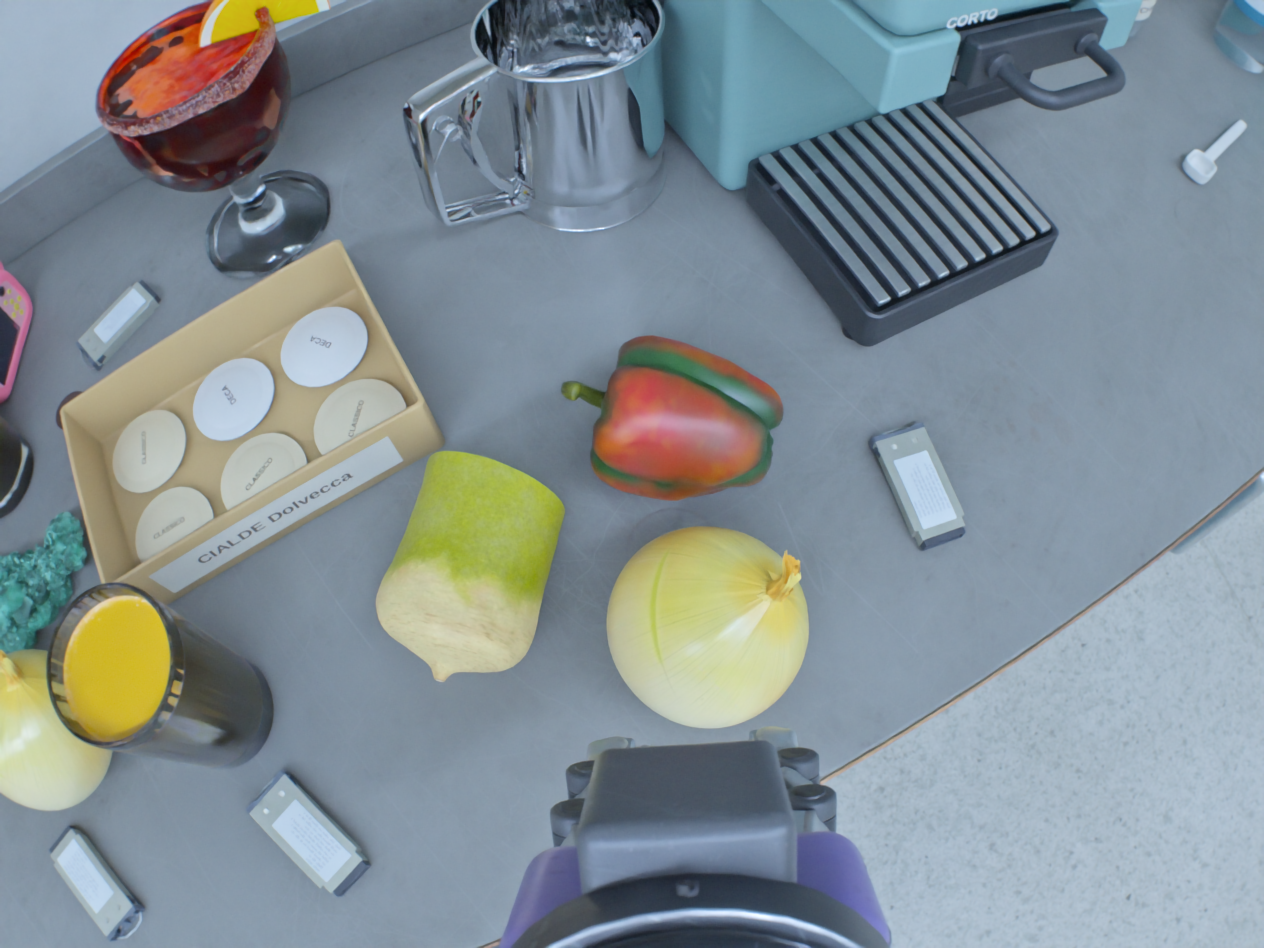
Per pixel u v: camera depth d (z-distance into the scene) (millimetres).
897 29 297
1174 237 528
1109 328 499
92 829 405
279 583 458
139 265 553
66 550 443
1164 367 487
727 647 354
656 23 453
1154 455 465
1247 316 501
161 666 337
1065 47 328
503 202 550
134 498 479
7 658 345
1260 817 1160
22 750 346
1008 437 473
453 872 398
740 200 543
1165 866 1152
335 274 505
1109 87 313
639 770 144
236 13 405
